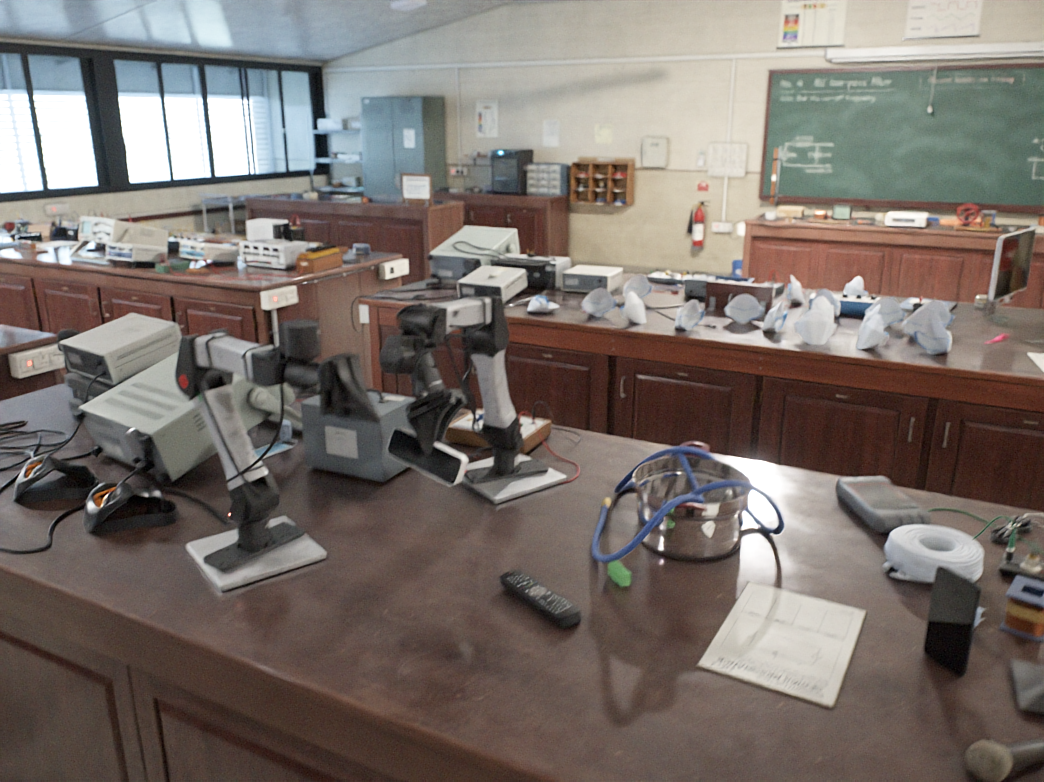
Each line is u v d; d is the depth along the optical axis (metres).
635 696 1.308
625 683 1.338
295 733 1.395
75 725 1.772
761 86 8.722
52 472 2.140
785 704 1.289
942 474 3.125
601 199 9.783
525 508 1.938
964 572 1.591
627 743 1.210
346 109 11.203
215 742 1.545
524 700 1.300
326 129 11.018
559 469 2.152
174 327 2.467
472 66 10.168
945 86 7.943
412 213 8.277
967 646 1.328
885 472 3.219
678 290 4.374
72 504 1.963
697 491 1.734
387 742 1.293
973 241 6.480
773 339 3.406
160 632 1.487
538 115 9.955
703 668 1.374
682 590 1.601
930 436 3.130
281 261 4.975
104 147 8.662
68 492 1.994
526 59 9.841
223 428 1.660
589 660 1.395
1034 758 1.153
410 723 1.253
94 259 5.259
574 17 9.446
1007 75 7.695
